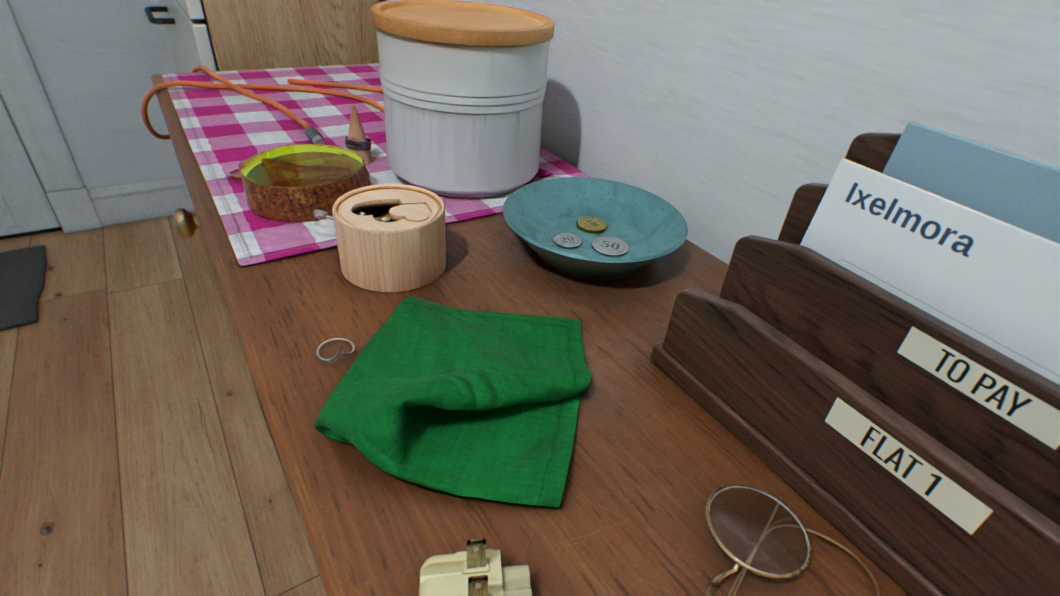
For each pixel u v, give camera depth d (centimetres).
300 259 37.5
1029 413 19.9
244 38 78.3
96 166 184.9
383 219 36.5
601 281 38.7
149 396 132.2
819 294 26.1
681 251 43.3
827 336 26.2
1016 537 18.0
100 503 108.6
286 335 31.0
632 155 51.0
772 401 25.3
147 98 64.5
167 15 112.2
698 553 22.3
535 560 21.5
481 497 23.0
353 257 34.2
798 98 36.5
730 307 26.2
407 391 23.5
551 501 23.1
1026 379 19.8
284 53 82.1
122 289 165.2
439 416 26.3
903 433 20.4
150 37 175.5
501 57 40.7
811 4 34.2
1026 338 22.1
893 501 21.4
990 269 22.8
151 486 112.7
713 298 27.4
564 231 42.2
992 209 25.2
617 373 30.9
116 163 187.7
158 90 64.3
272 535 106.6
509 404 25.9
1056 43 25.5
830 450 23.3
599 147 54.6
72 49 166.6
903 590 21.8
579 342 32.5
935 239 24.3
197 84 65.1
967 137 29.3
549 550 21.9
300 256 37.9
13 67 160.2
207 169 47.5
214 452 120.9
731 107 40.9
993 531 18.5
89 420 124.8
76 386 132.7
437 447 24.7
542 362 29.5
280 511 110.8
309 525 22.0
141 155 190.5
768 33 37.0
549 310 35.3
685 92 44.0
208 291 168.2
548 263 39.2
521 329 32.7
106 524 105.3
